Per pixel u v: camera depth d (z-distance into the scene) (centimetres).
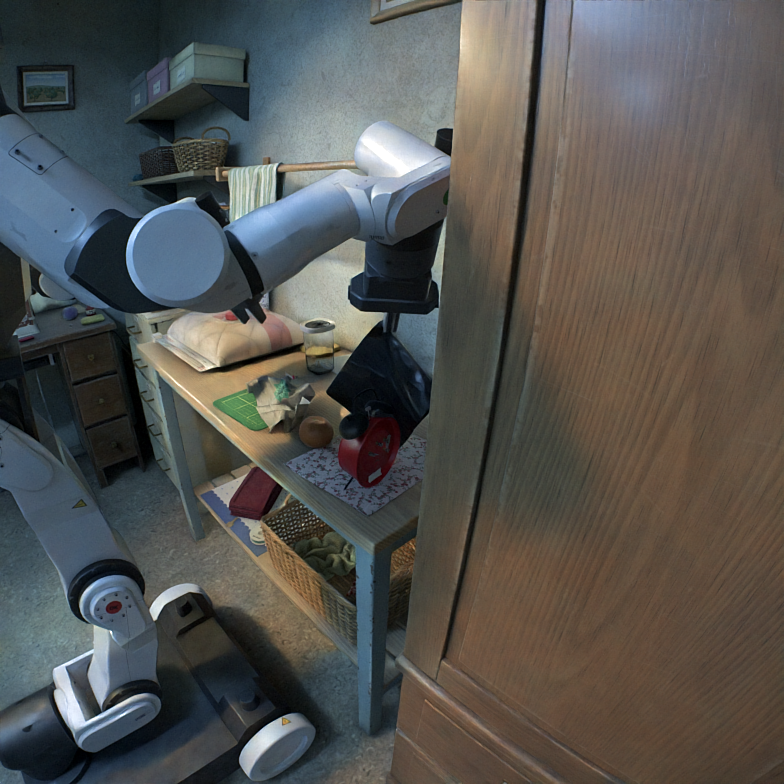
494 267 30.5
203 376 106.2
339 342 129.9
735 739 26.0
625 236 23.7
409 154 39.9
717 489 23.9
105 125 163.5
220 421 87.3
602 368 27.4
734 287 20.2
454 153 29.5
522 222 28.6
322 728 101.8
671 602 28.1
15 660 100.9
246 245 34.1
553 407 31.0
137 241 27.5
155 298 29.3
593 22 19.8
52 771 62.7
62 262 27.1
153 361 114.1
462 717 51.4
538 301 29.3
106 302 28.5
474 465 37.8
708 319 21.8
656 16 17.4
